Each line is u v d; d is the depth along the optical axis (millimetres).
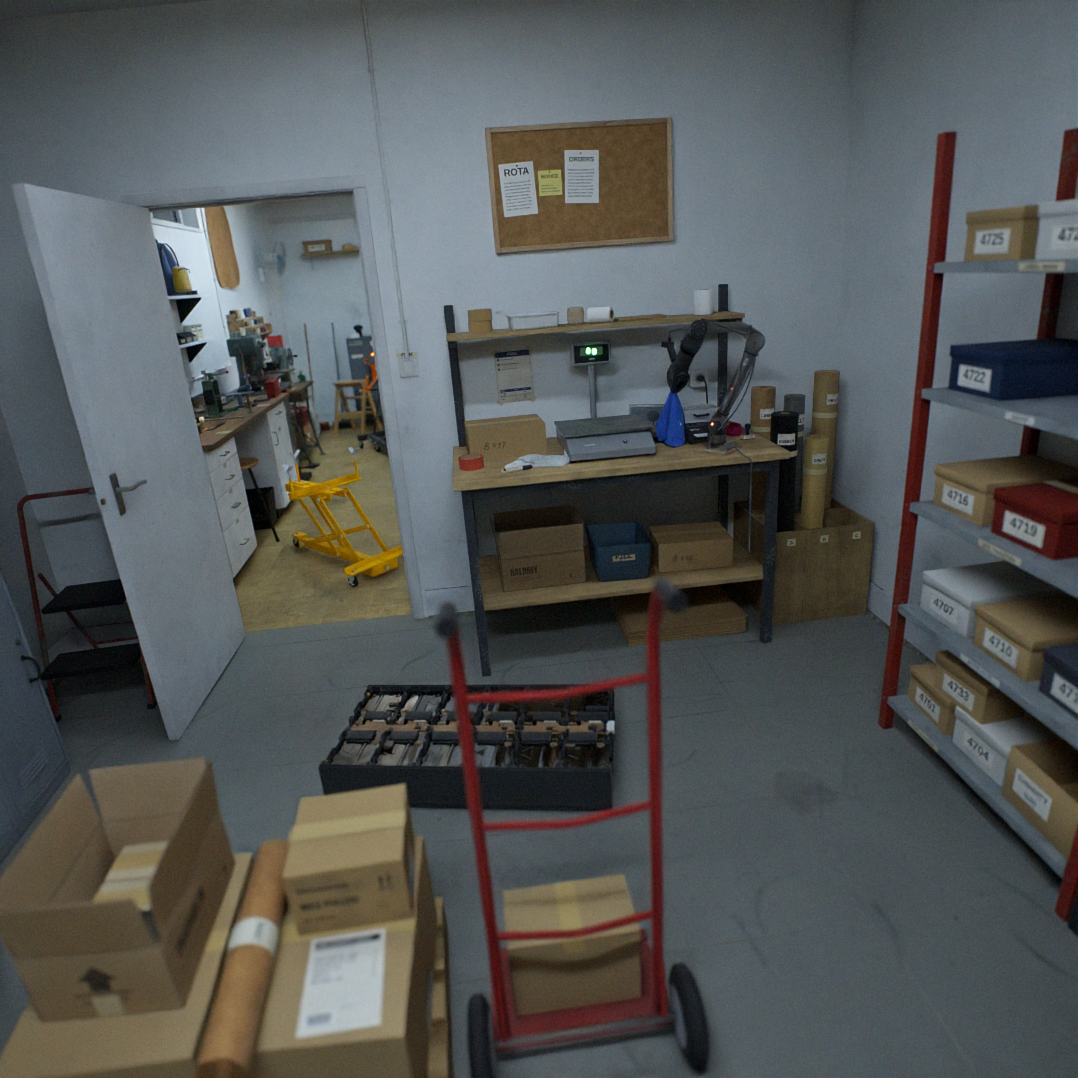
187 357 5459
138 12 2729
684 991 1493
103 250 2574
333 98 2907
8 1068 1215
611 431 3017
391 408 3348
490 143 3006
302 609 3943
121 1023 1290
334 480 4482
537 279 3235
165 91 2832
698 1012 1460
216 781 2580
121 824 1586
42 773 2496
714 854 2097
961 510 2119
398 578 4260
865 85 2985
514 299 3254
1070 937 1733
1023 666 1922
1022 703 1864
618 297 3299
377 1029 1256
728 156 3141
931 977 1674
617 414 3485
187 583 3044
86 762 2737
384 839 1481
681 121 3074
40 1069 1212
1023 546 1882
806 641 3219
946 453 2752
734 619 3317
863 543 3284
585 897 1708
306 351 8872
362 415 8283
